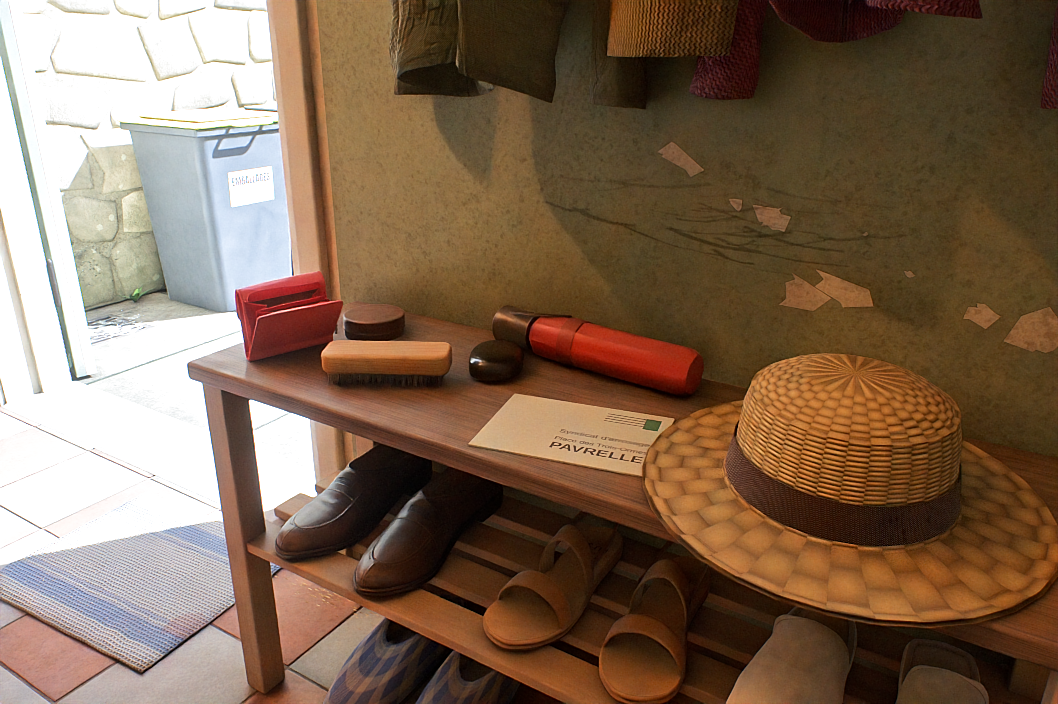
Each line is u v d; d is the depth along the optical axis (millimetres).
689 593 787
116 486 1488
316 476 1254
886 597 503
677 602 818
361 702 961
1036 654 477
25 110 1723
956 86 651
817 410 554
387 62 951
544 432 712
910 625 479
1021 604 499
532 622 793
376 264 1061
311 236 1091
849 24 654
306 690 1024
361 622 1144
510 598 828
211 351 2137
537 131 870
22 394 1838
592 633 796
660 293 850
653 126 798
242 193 2379
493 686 958
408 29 733
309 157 1048
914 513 539
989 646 491
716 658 946
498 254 949
